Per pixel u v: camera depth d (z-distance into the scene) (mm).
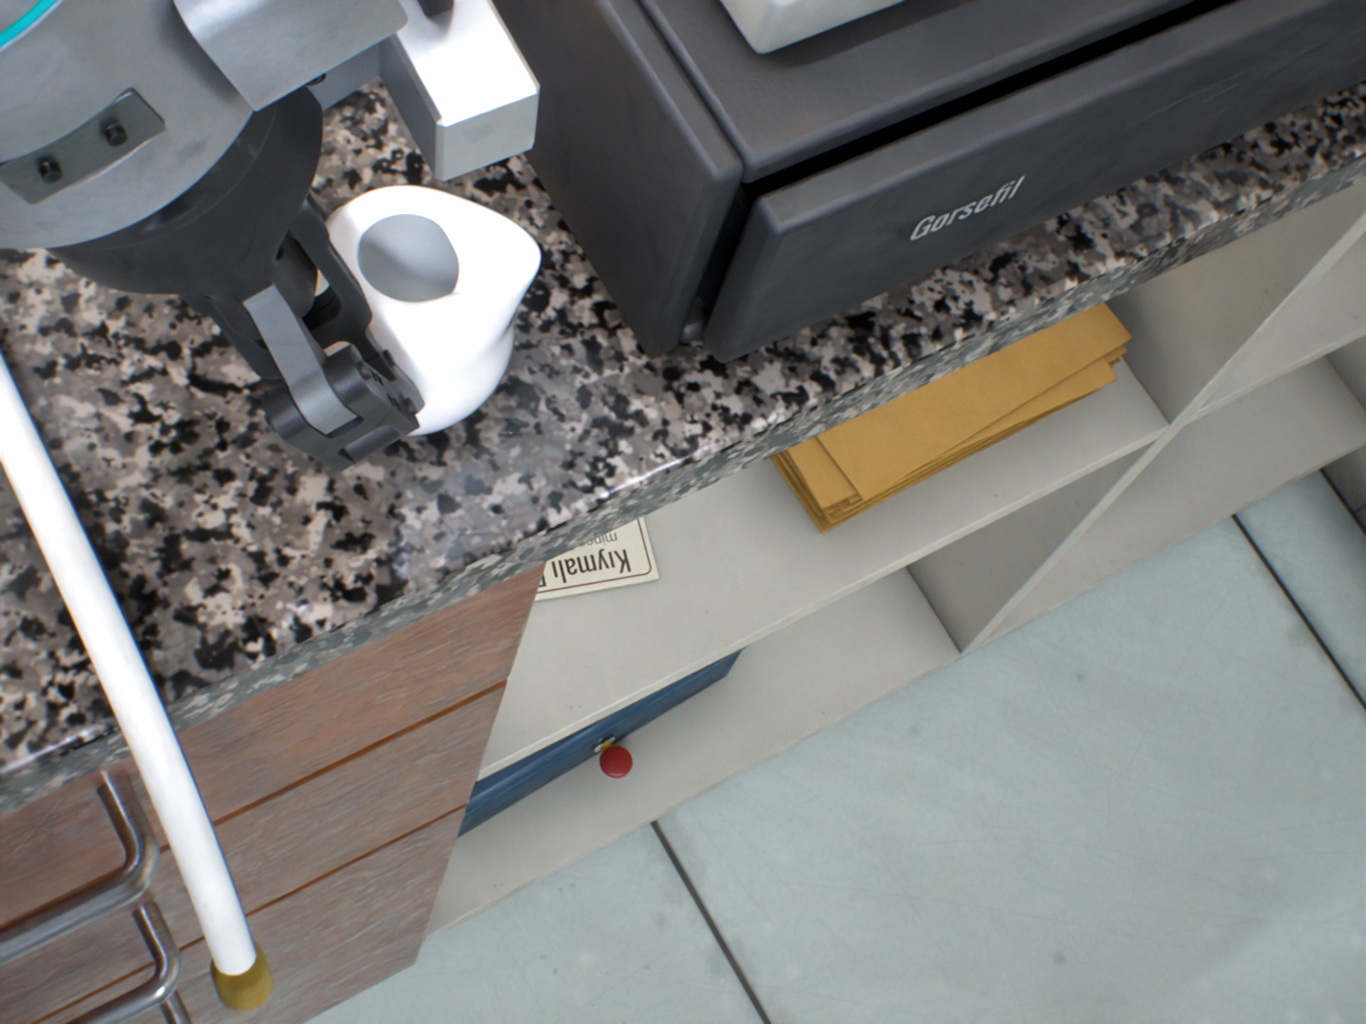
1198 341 1132
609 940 1532
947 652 1547
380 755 836
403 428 523
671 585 1089
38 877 732
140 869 667
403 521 611
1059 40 589
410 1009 1485
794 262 585
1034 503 1361
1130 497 1631
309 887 987
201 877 587
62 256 452
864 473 1091
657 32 563
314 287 493
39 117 361
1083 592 1606
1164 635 1724
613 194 609
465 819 1375
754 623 1089
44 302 618
